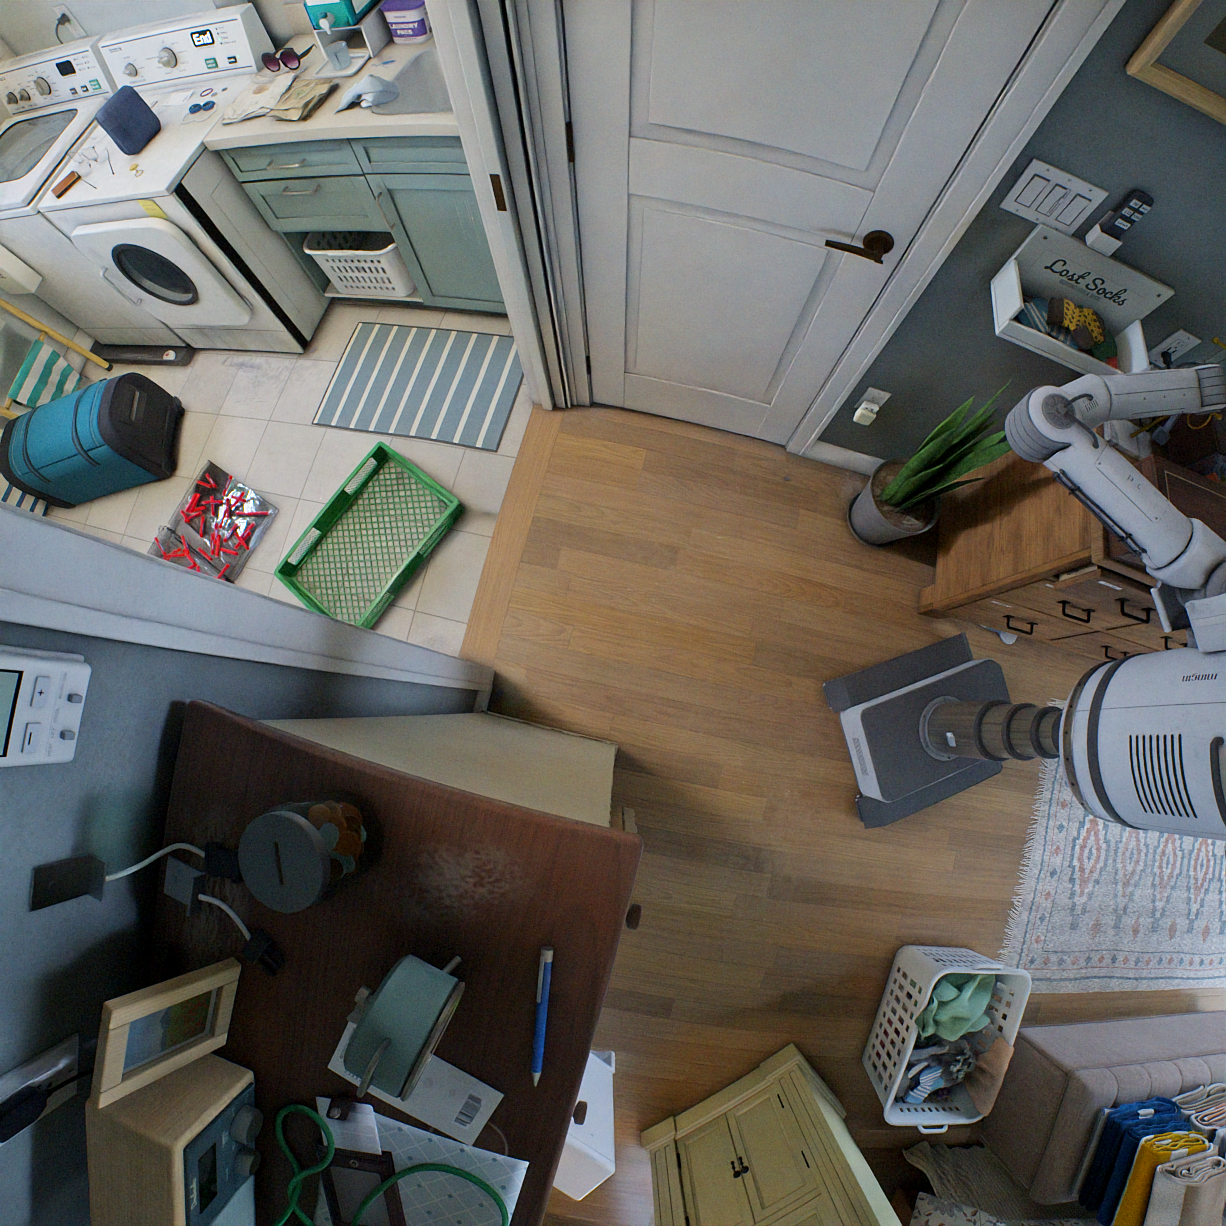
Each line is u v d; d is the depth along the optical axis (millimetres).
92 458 1540
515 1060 369
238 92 1084
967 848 1620
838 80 607
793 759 1675
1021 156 612
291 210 1365
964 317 1009
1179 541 567
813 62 590
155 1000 285
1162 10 347
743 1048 1511
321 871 303
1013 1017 1267
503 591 1758
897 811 1518
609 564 1775
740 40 584
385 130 1042
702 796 1657
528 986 381
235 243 1337
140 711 383
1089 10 378
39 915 278
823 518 1806
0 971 241
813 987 1547
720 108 712
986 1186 1174
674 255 1100
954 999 1280
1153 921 1543
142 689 383
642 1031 1523
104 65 1037
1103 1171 933
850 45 547
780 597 1760
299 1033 367
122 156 1053
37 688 258
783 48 580
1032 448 672
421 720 987
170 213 1109
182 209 1097
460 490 1815
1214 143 449
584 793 671
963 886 1597
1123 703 673
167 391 1905
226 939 380
